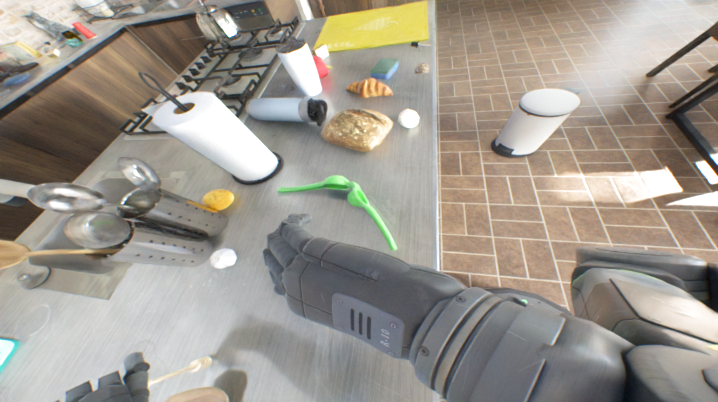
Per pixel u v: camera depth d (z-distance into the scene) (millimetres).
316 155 625
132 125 892
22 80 1504
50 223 661
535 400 72
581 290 205
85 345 450
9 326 503
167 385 388
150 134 822
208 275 486
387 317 107
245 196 589
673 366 66
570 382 68
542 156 1500
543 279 1126
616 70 1803
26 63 1721
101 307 489
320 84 770
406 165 553
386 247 452
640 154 1390
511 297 903
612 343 79
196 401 333
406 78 746
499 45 2260
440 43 2469
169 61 2245
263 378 370
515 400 67
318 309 135
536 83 1880
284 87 848
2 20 1706
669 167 1317
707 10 2003
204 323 433
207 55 1128
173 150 754
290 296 147
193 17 1859
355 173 567
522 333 79
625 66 1809
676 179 1274
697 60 1714
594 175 1369
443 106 1924
